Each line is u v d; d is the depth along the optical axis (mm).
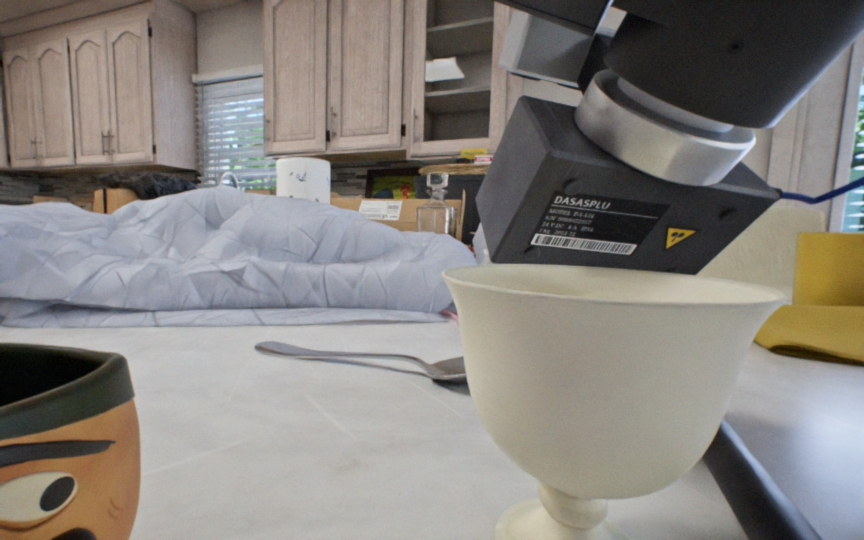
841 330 386
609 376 81
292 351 299
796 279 511
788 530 110
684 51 117
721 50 112
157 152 2595
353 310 433
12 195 3478
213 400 217
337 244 498
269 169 2593
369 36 1950
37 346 113
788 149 1635
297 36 2105
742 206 153
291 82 2139
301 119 2132
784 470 165
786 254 782
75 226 440
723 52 112
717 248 169
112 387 86
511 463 164
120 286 401
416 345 330
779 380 269
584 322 79
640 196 149
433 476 155
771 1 103
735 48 112
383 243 498
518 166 158
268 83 2196
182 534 123
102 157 2768
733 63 112
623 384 81
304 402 217
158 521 128
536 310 83
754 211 155
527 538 118
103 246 443
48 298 369
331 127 2024
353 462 163
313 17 2068
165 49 2608
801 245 503
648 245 167
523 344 89
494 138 1758
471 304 98
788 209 809
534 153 146
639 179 143
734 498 131
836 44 109
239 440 177
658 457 86
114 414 86
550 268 150
